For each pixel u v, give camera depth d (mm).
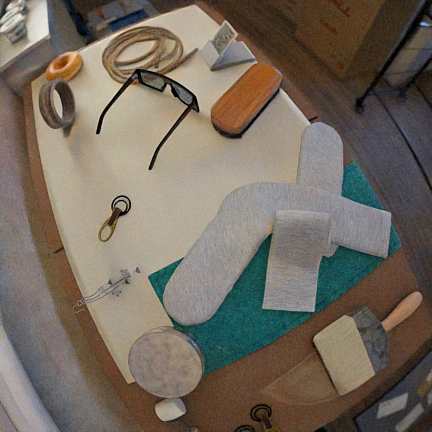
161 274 362
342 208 366
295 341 337
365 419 857
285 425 300
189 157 409
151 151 414
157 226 383
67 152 421
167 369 297
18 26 379
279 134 417
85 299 357
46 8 453
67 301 411
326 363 308
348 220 362
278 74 402
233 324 343
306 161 397
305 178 387
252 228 359
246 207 377
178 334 311
